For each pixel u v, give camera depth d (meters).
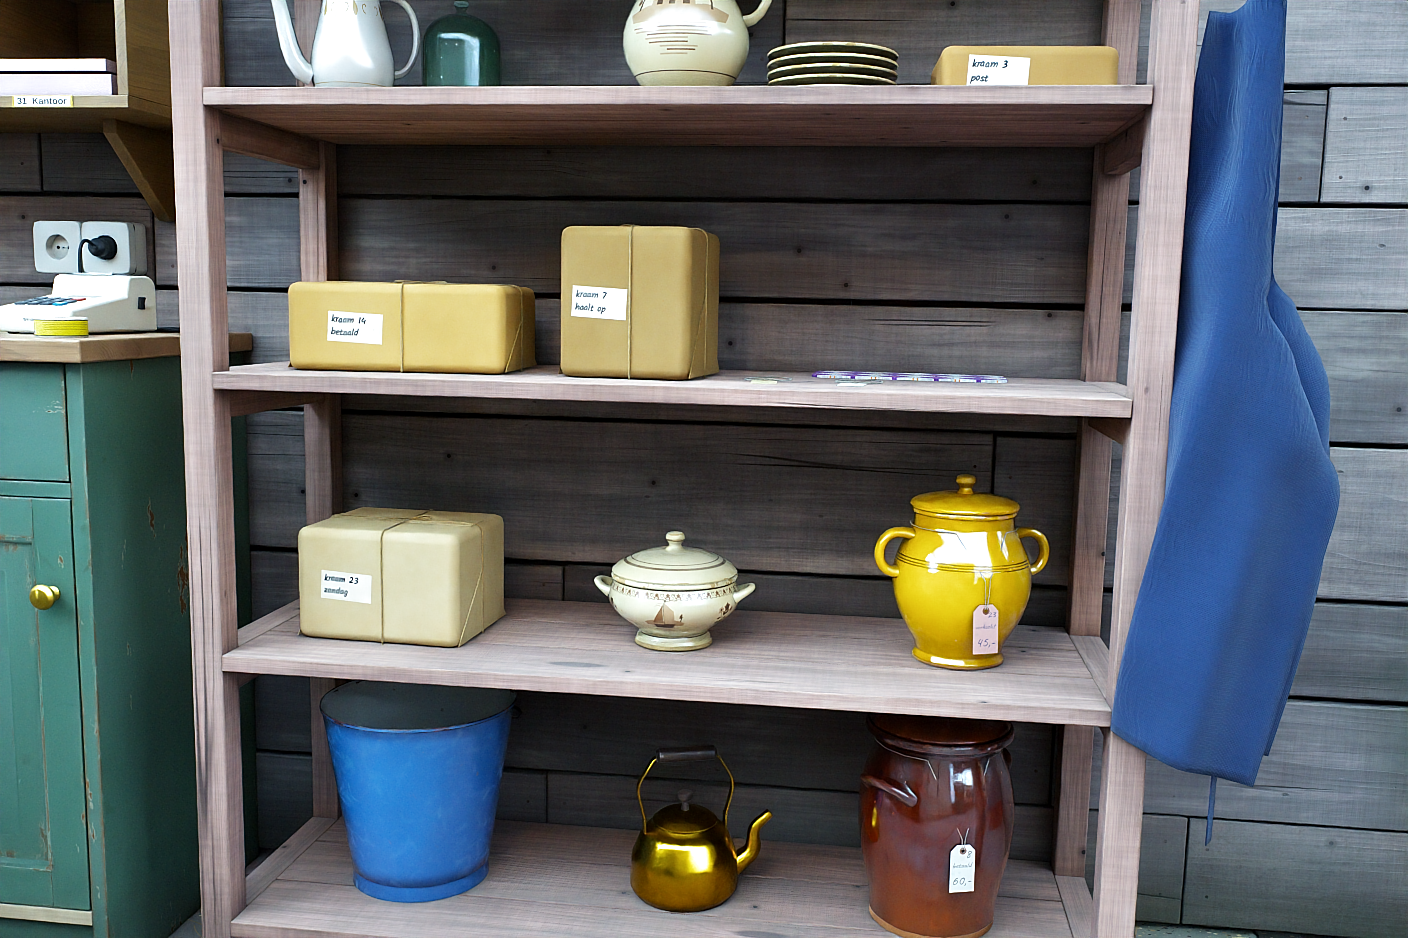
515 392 1.584
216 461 1.659
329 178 1.964
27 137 2.057
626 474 1.996
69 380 1.638
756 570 1.990
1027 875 1.932
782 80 1.620
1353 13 1.763
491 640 1.789
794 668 1.682
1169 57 1.432
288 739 2.139
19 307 1.751
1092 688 1.621
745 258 1.924
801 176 1.897
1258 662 1.473
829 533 1.964
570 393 1.574
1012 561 1.658
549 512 2.022
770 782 2.031
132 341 1.717
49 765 1.717
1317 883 1.933
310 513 2.026
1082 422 1.843
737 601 1.753
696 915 1.789
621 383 1.583
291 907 1.785
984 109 1.498
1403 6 1.753
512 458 2.018
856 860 1.972
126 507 1.743
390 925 1.739
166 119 1.859
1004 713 1.552
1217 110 1.456
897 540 1.951
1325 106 1.785
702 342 1.700
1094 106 1.460
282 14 1.732
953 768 1.681
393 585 1.741
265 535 2.094
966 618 1.651
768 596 1.990
